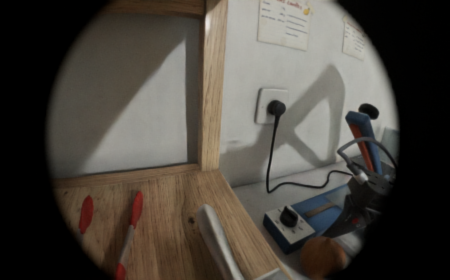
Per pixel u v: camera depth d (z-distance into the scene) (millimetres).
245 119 364
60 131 233
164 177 268
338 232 228
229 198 230
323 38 362
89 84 230
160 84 273
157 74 265
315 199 347
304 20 323
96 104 244
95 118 251
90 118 248
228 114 343
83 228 141
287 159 470
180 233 171
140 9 179
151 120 289
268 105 357
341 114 498
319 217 296
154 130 298
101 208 189
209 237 136
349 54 414
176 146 326
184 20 248
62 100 219
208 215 154
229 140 369
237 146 384
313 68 384
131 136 285
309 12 320
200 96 256
